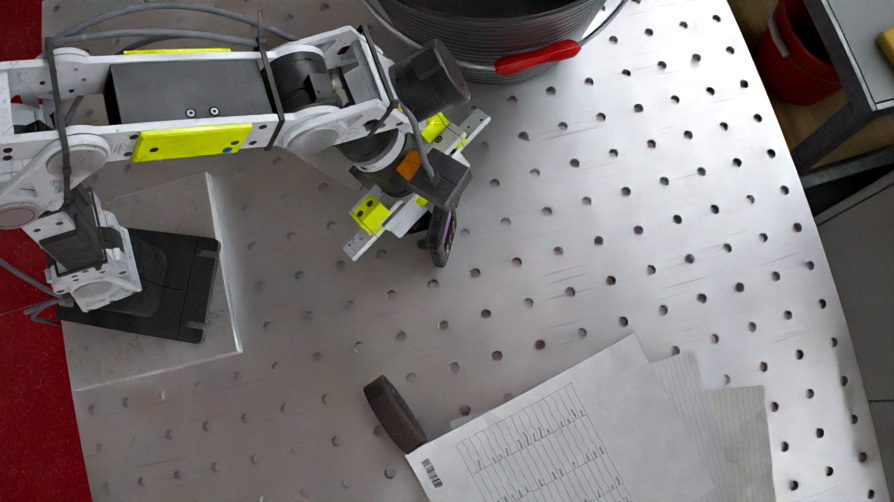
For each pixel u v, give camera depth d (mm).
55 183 460
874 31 984
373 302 818
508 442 774
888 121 1528
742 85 869
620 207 829
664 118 851
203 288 804
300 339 813
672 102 868
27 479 1634
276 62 529
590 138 849
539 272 817
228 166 865
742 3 1612
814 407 763
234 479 780
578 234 824
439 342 805
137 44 557
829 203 1693
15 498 1623
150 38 551
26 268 1762
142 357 799
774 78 1504
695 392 775
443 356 801
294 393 799
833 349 777
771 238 811
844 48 980
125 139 444
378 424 787
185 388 806
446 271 822
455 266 823
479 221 833
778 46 1362
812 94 1457
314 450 784
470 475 769
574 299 808
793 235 810
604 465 762
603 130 851
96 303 721
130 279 732
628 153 843
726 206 822
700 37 873
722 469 746
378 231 713
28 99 453
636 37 877
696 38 873
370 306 818
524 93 866
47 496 1622
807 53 1301
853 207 1250
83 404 807
